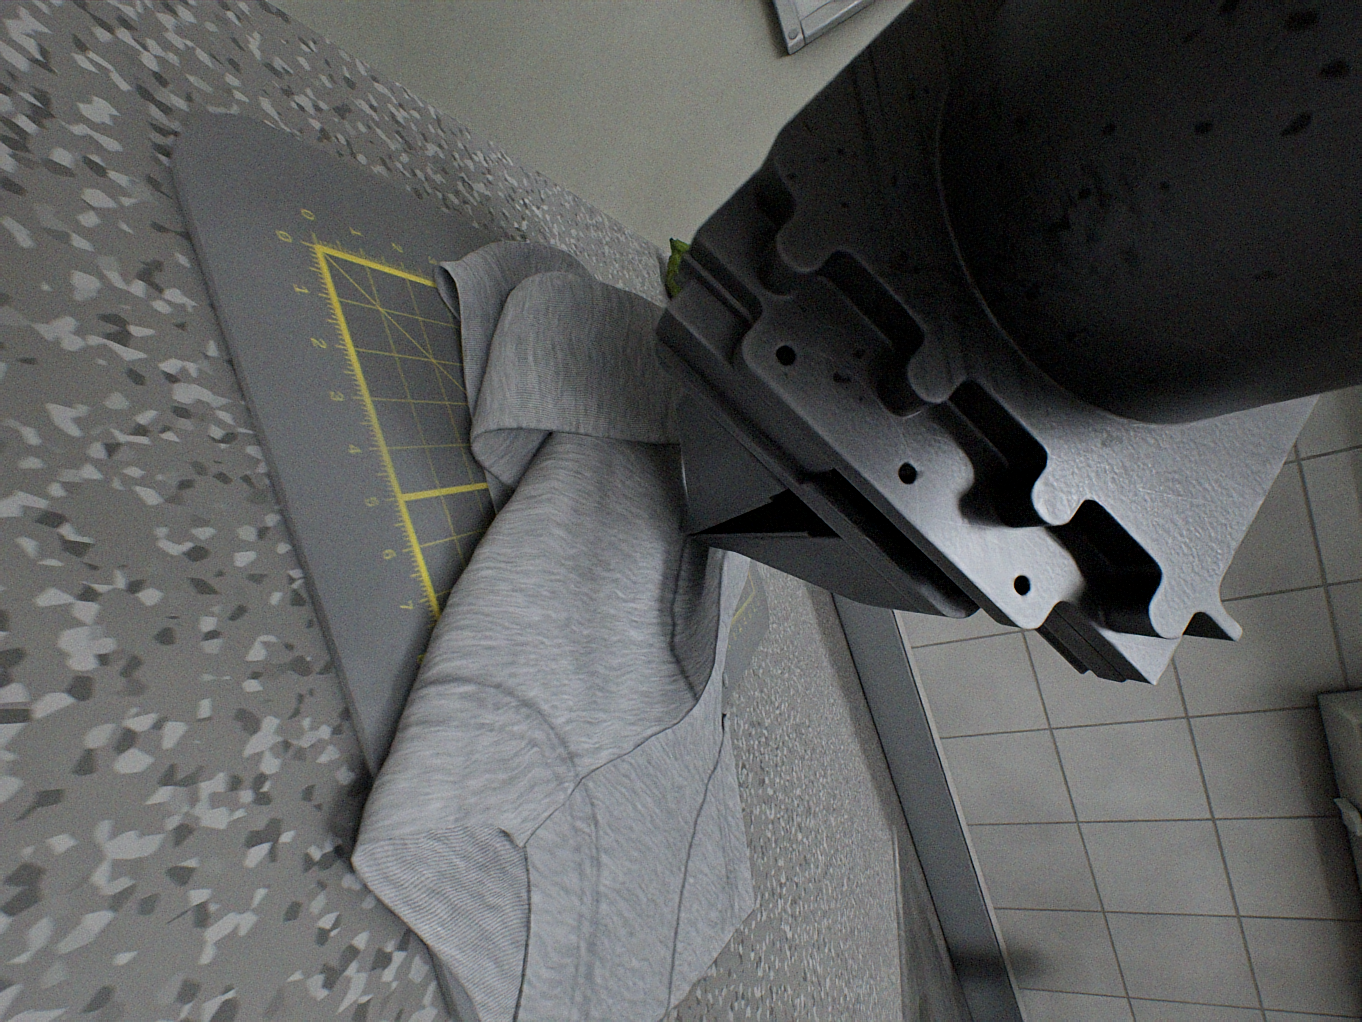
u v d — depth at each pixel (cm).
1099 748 47.2
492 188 16.4
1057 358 5.7
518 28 51.2
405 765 7.9
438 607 10.1
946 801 52.5
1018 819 51.2
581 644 12.3
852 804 36.1
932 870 54.7
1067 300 5.2
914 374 5.6
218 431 7.8
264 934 6.7
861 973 27.8
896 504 6.0
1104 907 50.3
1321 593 39.4
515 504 10.8
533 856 10.2
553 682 11.3
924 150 6.0
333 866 7.6
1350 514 37.9
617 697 13.2
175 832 6.2
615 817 12.7
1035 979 54.4
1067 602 6.4
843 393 6.0
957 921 55.1
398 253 11.7
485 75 53.5
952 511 6.2
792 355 6.0
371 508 9.4
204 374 7.8
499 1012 8.8
